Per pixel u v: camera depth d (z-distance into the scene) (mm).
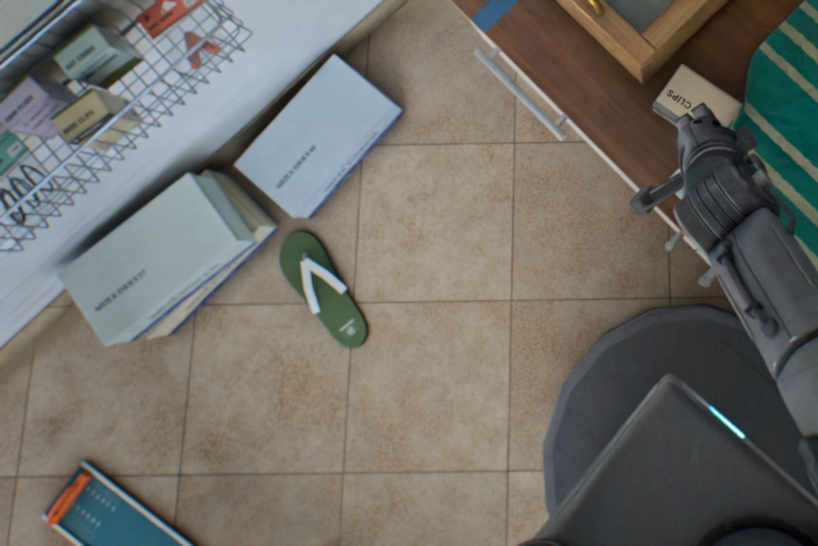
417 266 1906
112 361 1873
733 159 735
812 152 1045
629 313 1877
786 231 682
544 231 1918
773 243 663
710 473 832
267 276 1907
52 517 1774
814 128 1052
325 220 1932
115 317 1699
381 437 1830
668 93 1031
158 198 1749
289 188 1849
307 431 1835
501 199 1935
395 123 1977
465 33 2021
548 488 1577
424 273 1903
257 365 1866
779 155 1045
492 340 1869
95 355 1876
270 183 1852
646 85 1070
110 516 1795
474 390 1847
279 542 1788
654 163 1049
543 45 1084
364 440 1829
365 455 1822
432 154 1960
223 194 1841
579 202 1931
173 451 1830
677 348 1626
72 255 1760
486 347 1866
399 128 1974
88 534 1788
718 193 708
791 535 818
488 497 1800
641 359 1623
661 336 1631
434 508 1798
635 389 1611
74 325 1891
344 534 1789
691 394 864
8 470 1828
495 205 1933
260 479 1815
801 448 581
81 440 1838
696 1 990
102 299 1707
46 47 1243
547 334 1870
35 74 1266
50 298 1819
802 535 818
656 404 847
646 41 981
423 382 1853
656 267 1897
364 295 1894
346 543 1786
